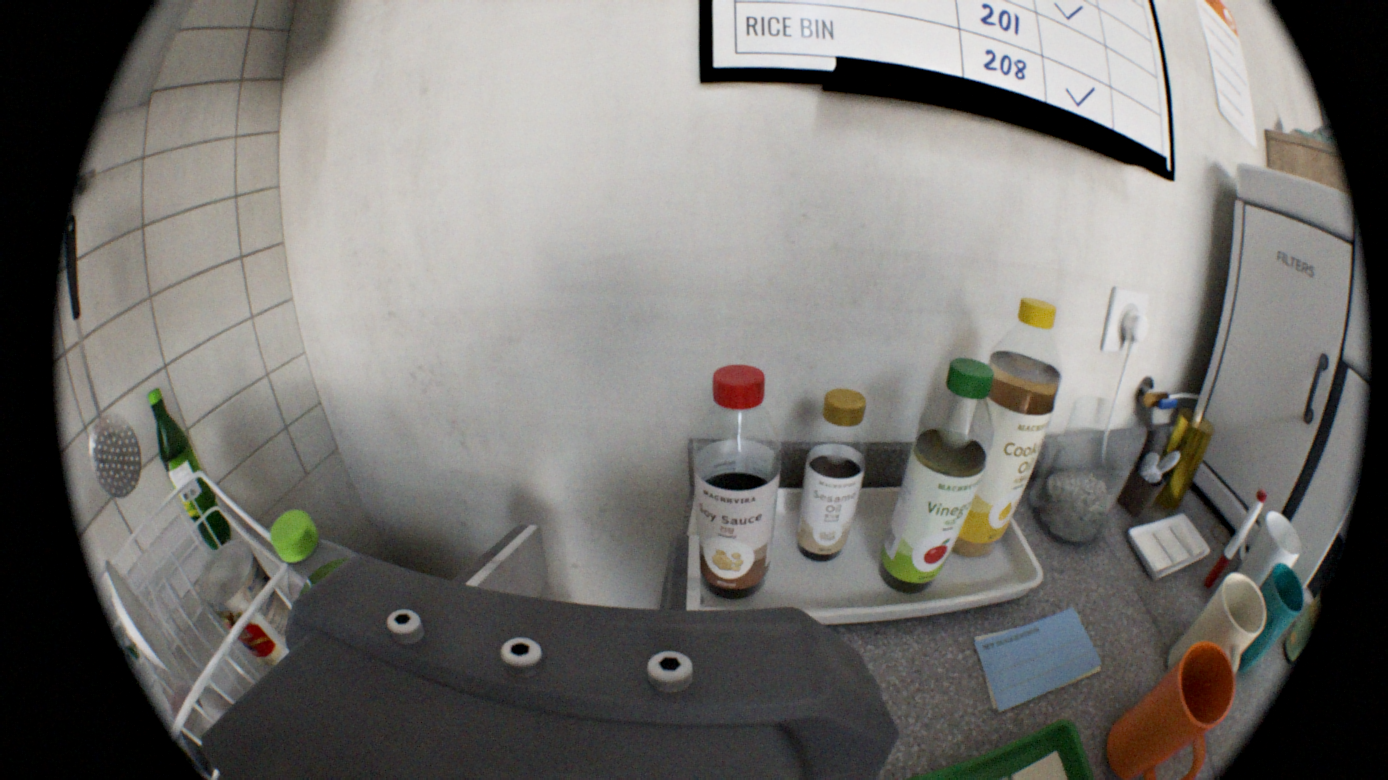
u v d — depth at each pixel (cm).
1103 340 37.2
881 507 42.2
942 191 35.0
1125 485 34.2
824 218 37.6
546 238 40.7
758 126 35.0
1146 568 24.4
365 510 64.4
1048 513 35.1
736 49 31.4
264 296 40.7
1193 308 33.0
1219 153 22.6
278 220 41.4
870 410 44.3
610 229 39.9
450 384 49.0
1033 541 34.3
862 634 28.7
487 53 33.3
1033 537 34.8
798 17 29.6
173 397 21.3
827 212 37.3
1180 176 27.0
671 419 47.1
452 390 49.3
